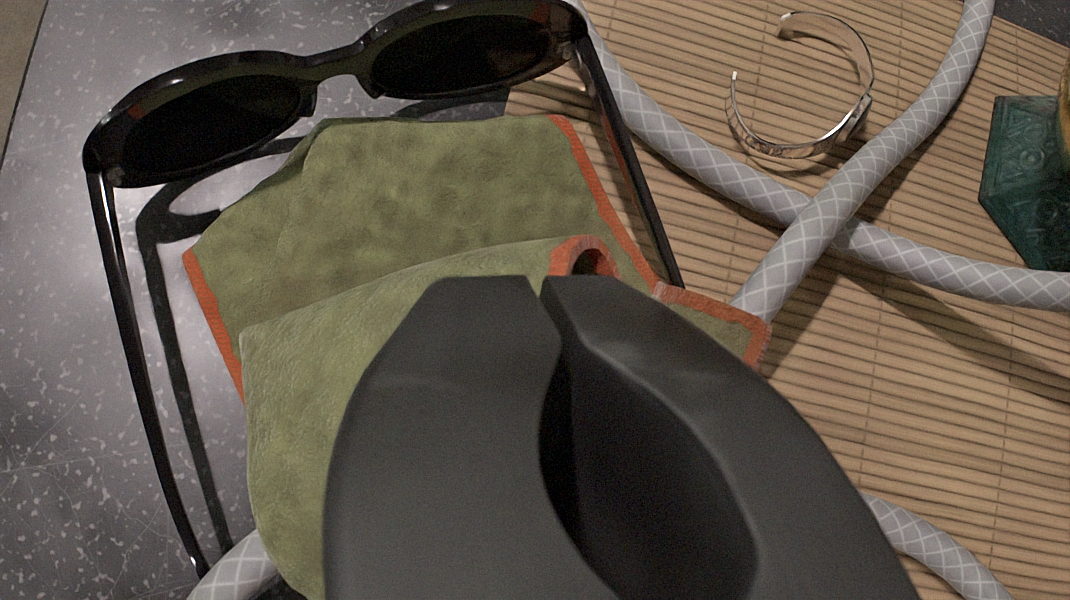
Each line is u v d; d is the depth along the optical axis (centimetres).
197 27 26.5
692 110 27.9
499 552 8.6
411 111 26.9
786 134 28.3
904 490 26.0
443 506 9.0
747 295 22.4
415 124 25.2
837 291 27.2
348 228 24.2
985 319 27.8
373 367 11.2
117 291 21.2
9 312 23.6
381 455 9.5
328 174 24.0
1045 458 27.0
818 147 26.9
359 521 8.7
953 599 25.4
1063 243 27.6
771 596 8.5
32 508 22.4
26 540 22.2
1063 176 26.9
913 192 28.5
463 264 18.6
